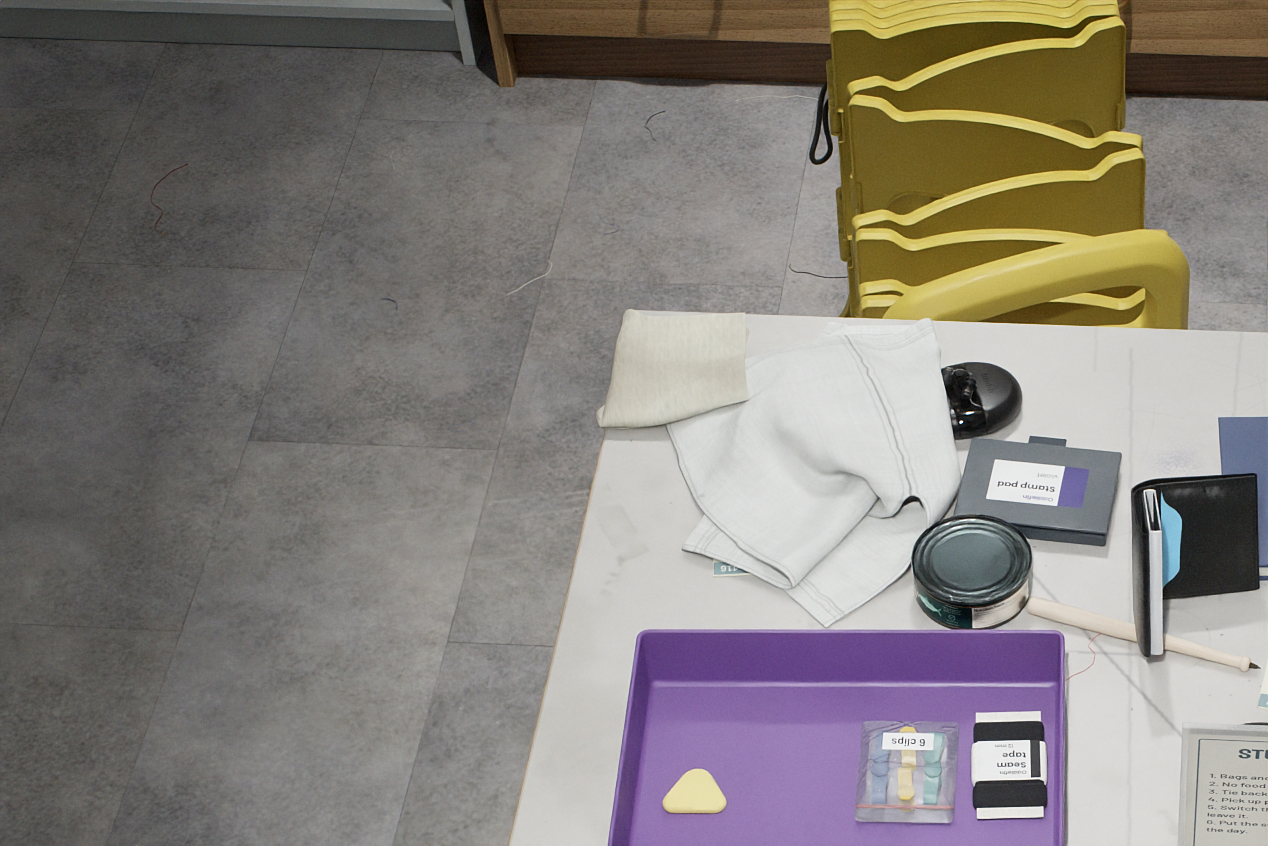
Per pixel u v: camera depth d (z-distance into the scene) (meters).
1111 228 2.706
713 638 1.931
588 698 1.960
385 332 3.541
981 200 2.623
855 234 2.593
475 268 3.617
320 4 3.838
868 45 2.799
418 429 3.427
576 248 3.640
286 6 3.839
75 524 3.330
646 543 2.056
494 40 3.801
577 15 3.747
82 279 3.612
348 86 3.863
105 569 3.282
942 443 2.075
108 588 3.263
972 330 2.200
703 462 2.097
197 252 3.643
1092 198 2.670
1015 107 2.810
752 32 3.749
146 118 3.823
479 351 3.516
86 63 3.903
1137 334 2.195
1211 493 1.970
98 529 3.324
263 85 3.867
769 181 3.723
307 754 3.099
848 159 2.902
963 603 1.971
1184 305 2.489
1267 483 2.066
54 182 3.738
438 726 3.123
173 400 3.465
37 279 3.613
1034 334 2.196
